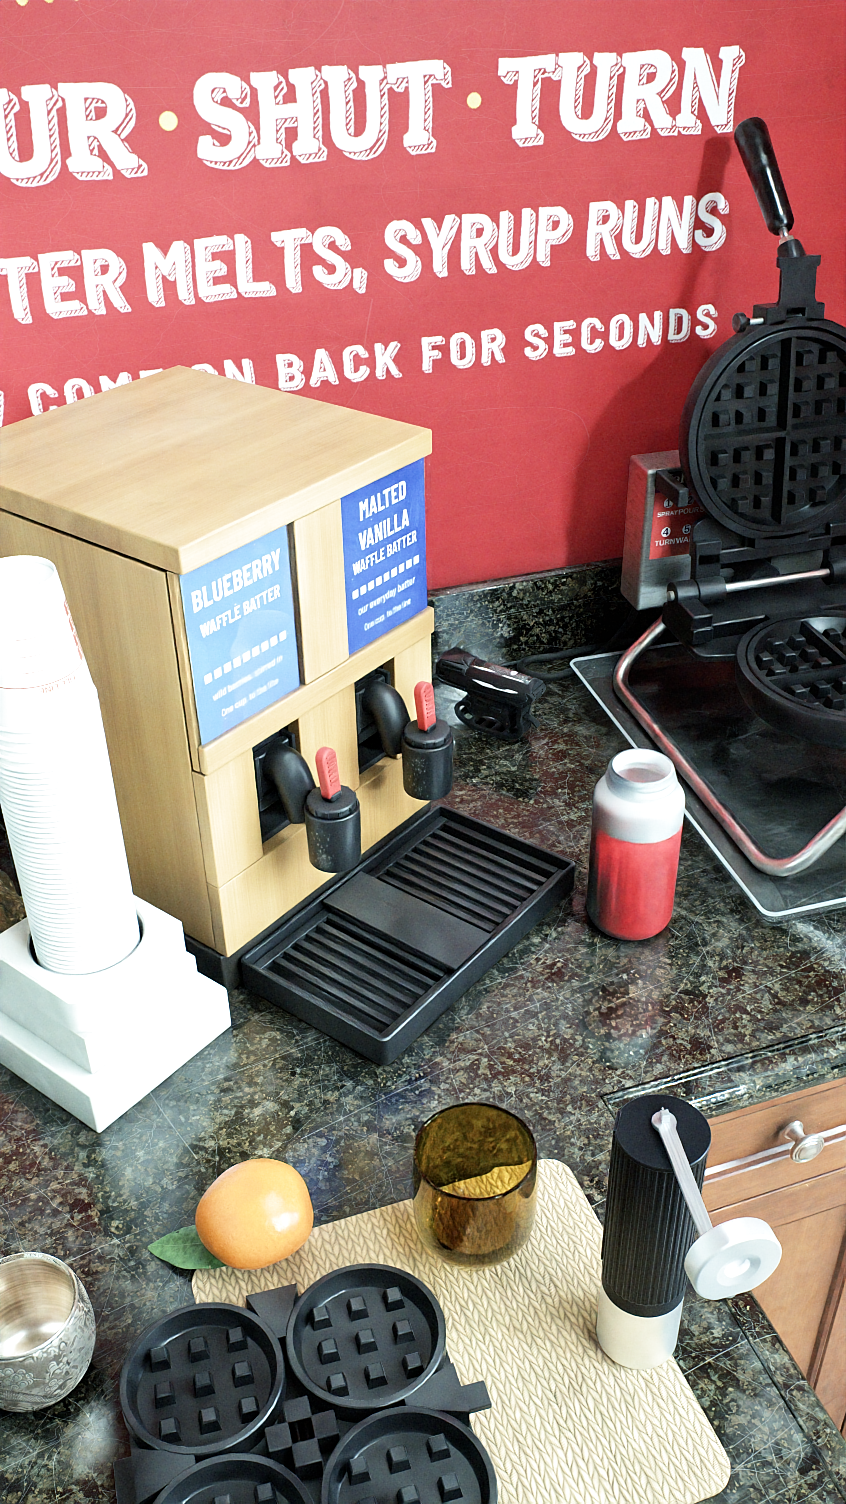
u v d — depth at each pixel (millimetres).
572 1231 871
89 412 1059
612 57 1203
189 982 996
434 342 1290
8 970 949
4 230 1110
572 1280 840
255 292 1206
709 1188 1090
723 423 1243
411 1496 713
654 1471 738
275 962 1068
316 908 1115
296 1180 840
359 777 1122
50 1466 747
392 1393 772
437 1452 735
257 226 1177
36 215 1112
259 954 1070
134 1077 957
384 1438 749
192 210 1152
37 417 1052
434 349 1294
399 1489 717
